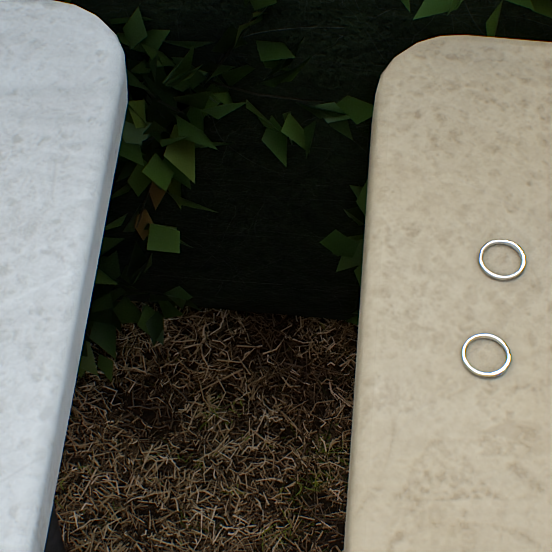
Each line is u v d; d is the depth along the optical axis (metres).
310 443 1.403
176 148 1.030
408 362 0.598
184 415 1.416
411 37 1.070
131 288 1.347
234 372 1.442
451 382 0.593
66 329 0.603
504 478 0.570
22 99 0.669
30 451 0.571
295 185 1.234
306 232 1.291
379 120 0.669
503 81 0.684
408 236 0.633
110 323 1.280
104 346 1.311
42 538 0.571
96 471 1.380
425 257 0.627
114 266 1.289
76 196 0.639
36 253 0.622
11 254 0.621
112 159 0.671
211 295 1.392
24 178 0.644
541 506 0.564
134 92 1.150
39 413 0.580
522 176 0.653
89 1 1.068
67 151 0.653
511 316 0.612
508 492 0.567
